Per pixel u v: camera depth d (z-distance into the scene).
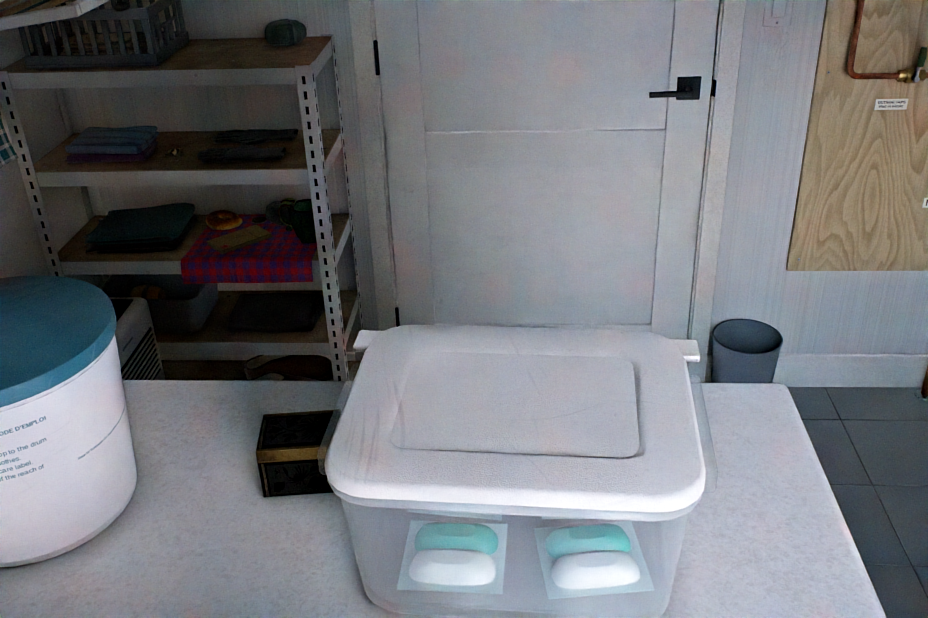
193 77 2.280
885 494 2.532
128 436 0.570
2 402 0.472
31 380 0.478
